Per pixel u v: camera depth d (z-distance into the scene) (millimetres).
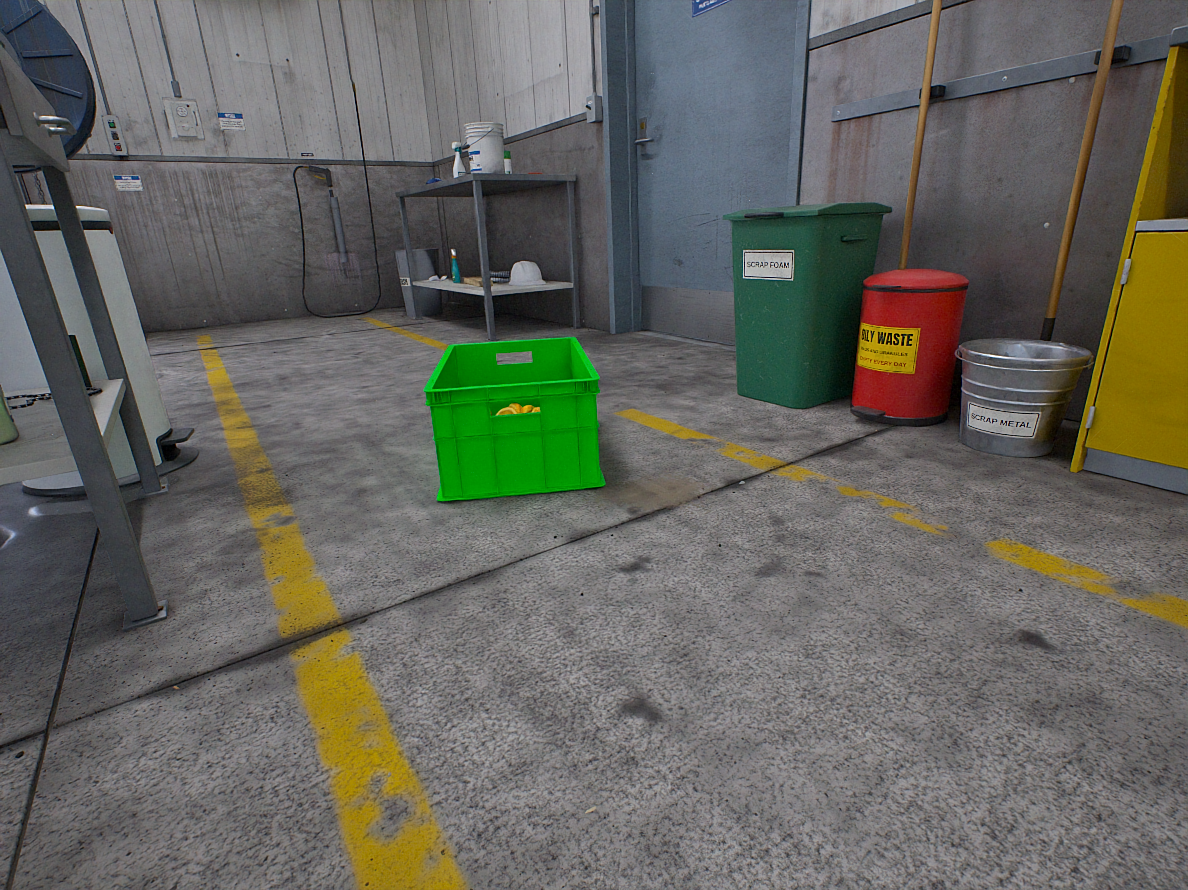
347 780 694
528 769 698
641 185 3345
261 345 3702
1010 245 1800
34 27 2034
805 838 606
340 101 4787
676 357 2860
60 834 644
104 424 1056
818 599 988
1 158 779
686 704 783
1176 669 806
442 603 1021
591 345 3248
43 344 847
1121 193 1567
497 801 660
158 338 4174
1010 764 678
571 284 3731
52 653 936
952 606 956
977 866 574
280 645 933
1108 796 636
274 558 1190
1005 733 719
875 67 2010
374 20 4781
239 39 4341
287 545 1239
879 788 656
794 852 593
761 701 782
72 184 4043
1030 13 1641
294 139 4679
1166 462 1279
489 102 4227
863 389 1846
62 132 1088
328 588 1079
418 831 631
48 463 889
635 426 1889
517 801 659
